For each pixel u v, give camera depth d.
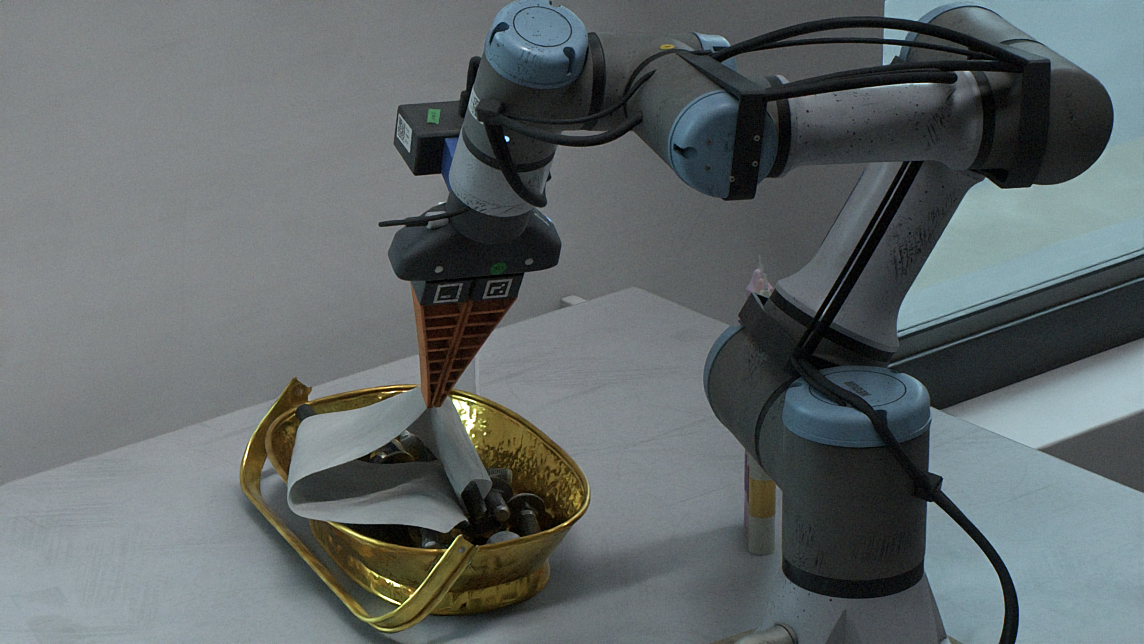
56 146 2.481
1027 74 1.856
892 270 2.002
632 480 2.364
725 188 1.847
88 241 2.526
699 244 2.872
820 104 1.866
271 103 2.574
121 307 2.564
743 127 1.830
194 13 2.506
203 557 2.306
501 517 2.224
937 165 1.974
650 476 2.368
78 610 2.243
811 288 2.019
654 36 1.958
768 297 2.151
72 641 2.199
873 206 1.998
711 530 2.273
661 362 2.570
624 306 2.691
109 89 2.489
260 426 2.398
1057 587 2.144
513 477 2.315
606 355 2.594
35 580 2.295
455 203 2.034
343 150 2.627
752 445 2.017
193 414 2.638
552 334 2.647
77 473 2.466
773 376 2.009
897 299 2.017
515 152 1.969
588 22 2.718
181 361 2.614
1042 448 3.212
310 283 2.656
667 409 2.481
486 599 2.182
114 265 2.547
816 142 1.867
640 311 2.677
